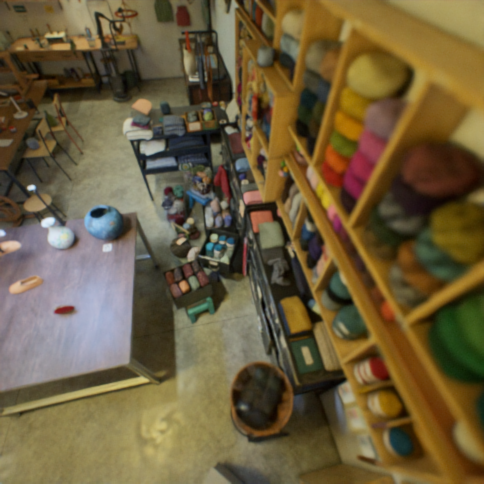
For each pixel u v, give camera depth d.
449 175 0.693
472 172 0.699
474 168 0.704
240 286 3.076
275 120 1.551
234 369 2.546
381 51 0.978
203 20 5.684
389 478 1.452
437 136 0.803
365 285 1.160
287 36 1.487
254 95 1.732
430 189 0.737
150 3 5.319
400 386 0.945
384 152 0.875
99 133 4.948
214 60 4.420
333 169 1.222
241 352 2.640
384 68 0.877
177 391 2.430
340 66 0.989
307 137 1.482
